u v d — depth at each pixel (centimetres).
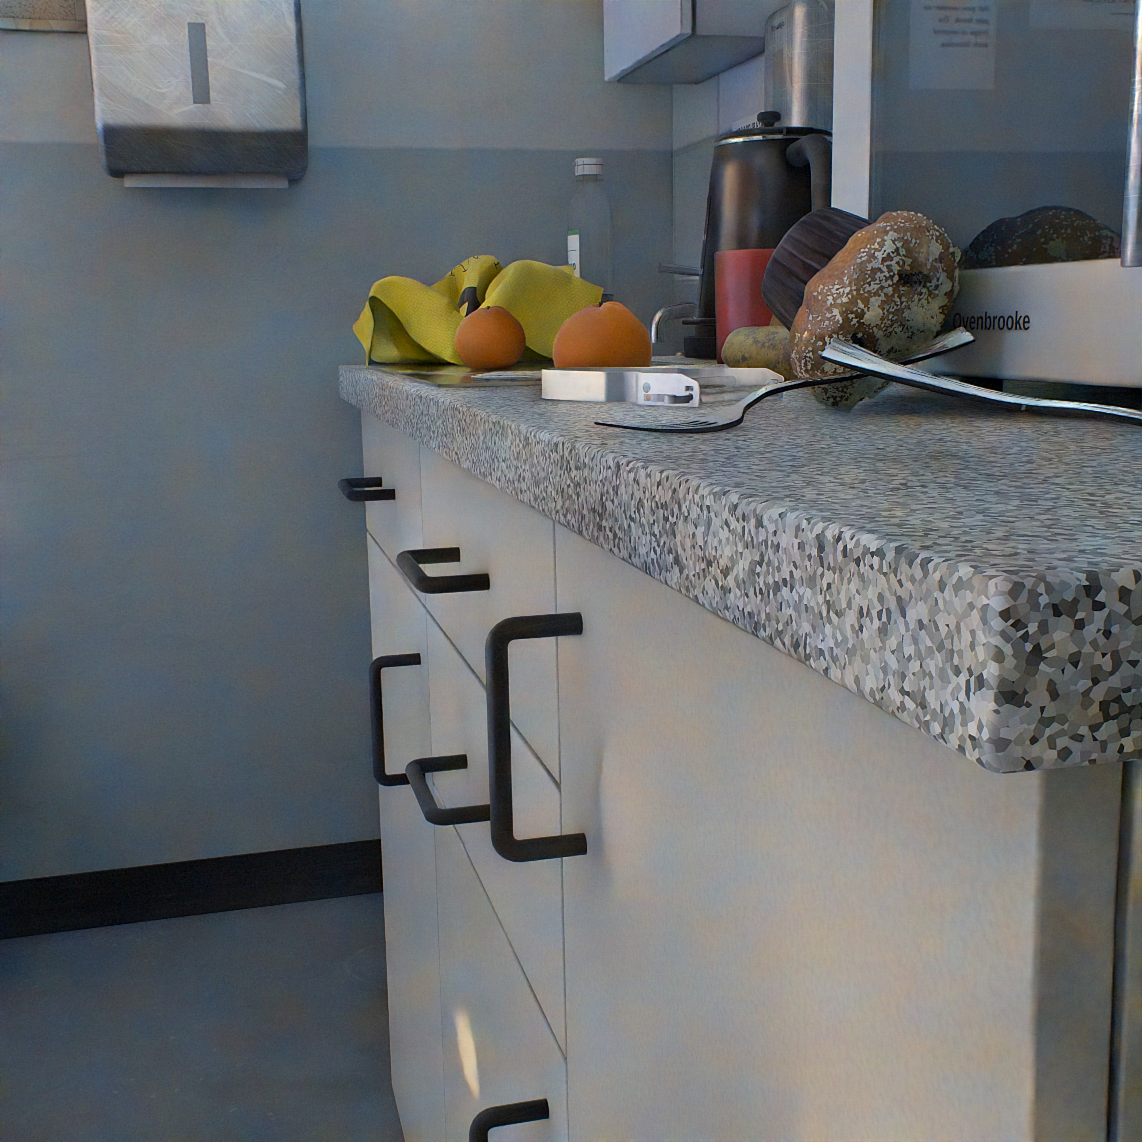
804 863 37.3
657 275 229.8
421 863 119.7
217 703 223.6
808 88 156.1
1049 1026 27.0
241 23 195.4
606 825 57.5
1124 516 29.9
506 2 216.6
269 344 216.3
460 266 136.0
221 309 213.7
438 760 91.5
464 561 88.0
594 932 60.7
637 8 191.5
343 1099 173.6
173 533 217.5
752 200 134.1
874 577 27.7
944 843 29.8
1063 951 26.8
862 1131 34.8
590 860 60.6
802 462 42.1
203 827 226.5
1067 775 26.2
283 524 221.5
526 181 221.9
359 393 126.1
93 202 206.8
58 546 213.6
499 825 59.8
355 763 231.0
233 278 213.4
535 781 70.9
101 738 220.1
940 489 35.1
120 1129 168.5
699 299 140.1
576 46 220.3
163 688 221.1
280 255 214.5
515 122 219.9
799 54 155.6
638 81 208.9
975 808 28.4
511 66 218.4
